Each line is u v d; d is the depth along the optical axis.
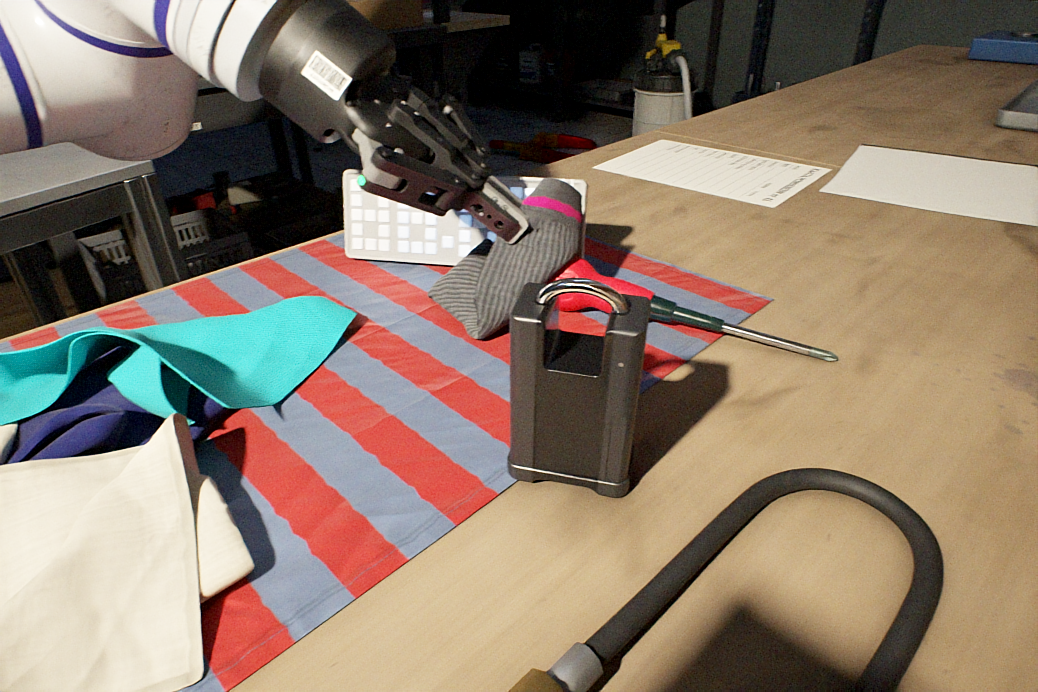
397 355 0.409
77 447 0.307
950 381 0.375
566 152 4.028
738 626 0.245
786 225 0.579
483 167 0.417
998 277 0.484
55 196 0.733
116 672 0.228
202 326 0.413
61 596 0.237
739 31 4.260
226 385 0.351
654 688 0.226
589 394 0.274
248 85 0.388
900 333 0.420
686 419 0.351
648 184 0.683
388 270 0.515
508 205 0.410
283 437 0.343
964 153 0.750
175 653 0.235
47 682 0.219
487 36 2.226
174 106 0.468
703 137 0.836
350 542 0.283
